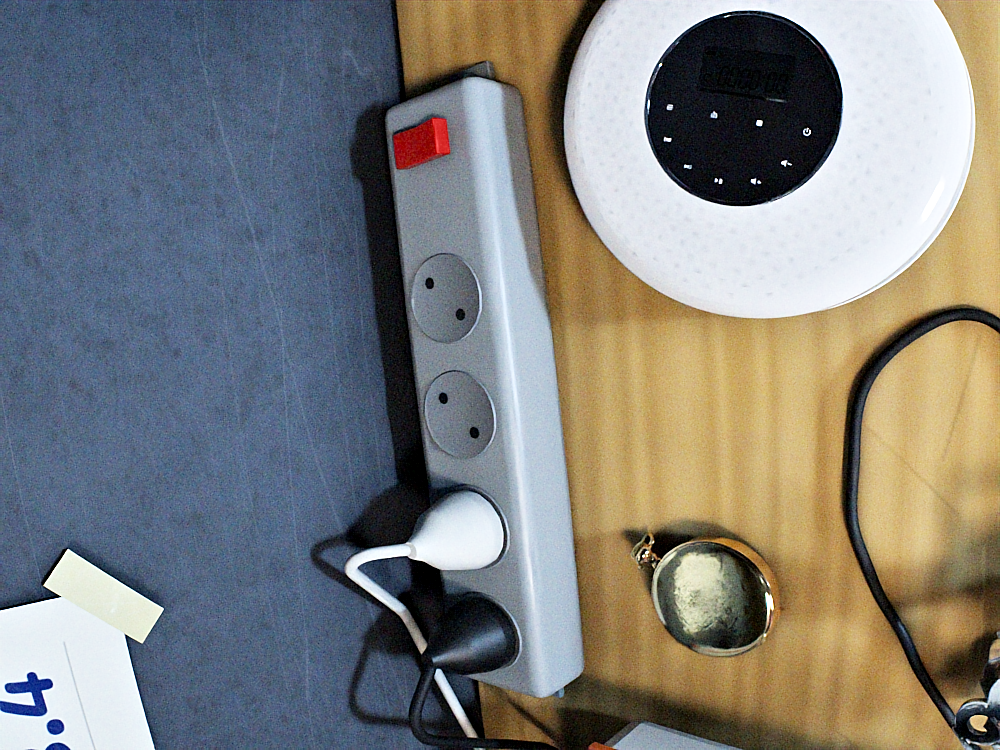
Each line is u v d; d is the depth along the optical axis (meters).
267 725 0.285
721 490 0.270
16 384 0.225
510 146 0.295
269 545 0.295
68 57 0.238
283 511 0.301
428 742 0.281
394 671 0.337
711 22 0.219
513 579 0.298
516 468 0.292
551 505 0.302
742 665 0.269
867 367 0.229
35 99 0.229
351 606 0.322
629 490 0.297
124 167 0.256
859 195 0.198
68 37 0.237
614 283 0.290
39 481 0.229
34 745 0.211
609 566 0.307
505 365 0.290
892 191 0.192
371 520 0.334
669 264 0.244
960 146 0.179
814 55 0.199
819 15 0.196
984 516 0.205
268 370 0.299
